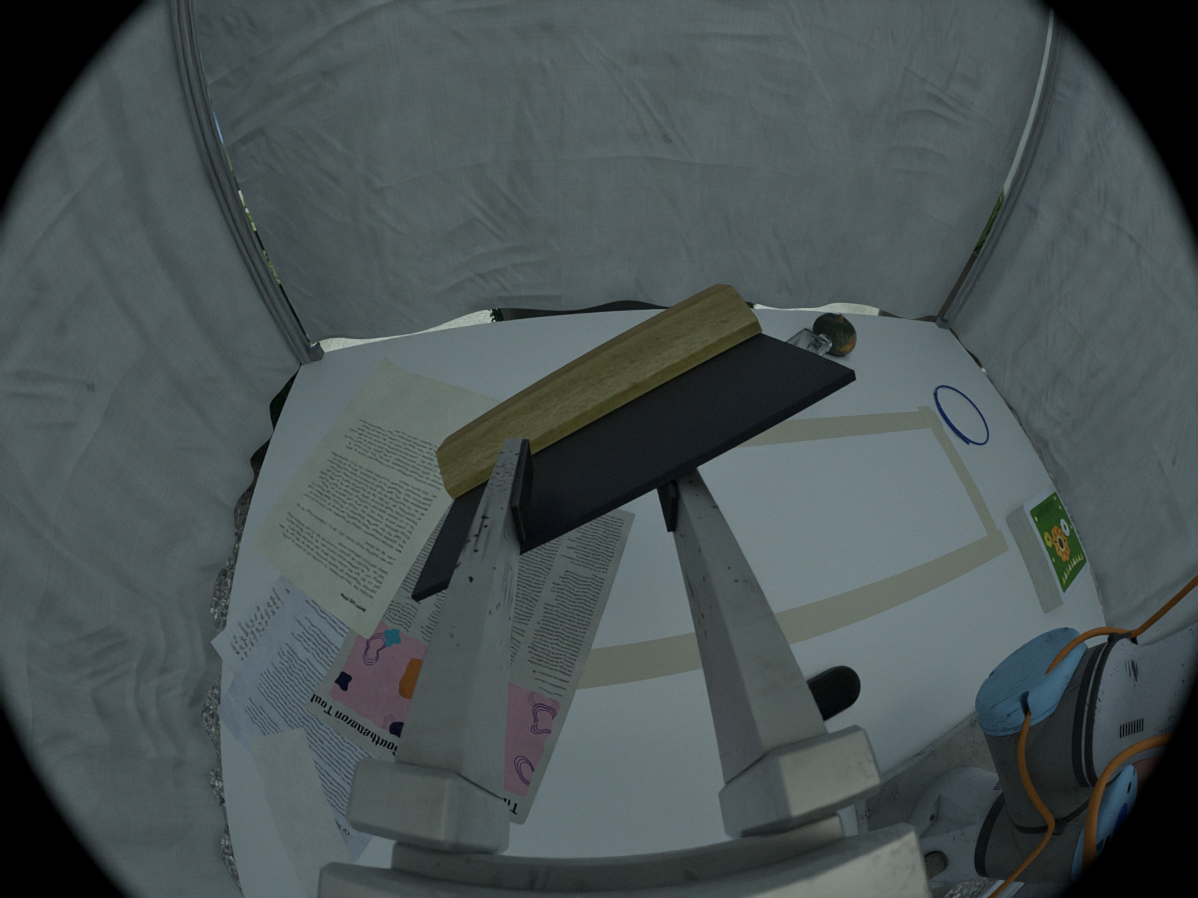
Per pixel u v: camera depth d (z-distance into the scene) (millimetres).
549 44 265
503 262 506
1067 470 383
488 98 317
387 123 299
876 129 333
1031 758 84
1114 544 255
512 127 349
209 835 135
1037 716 92
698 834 218
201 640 250
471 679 58
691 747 262
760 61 287
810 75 291
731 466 416
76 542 126
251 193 316
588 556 358
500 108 328
